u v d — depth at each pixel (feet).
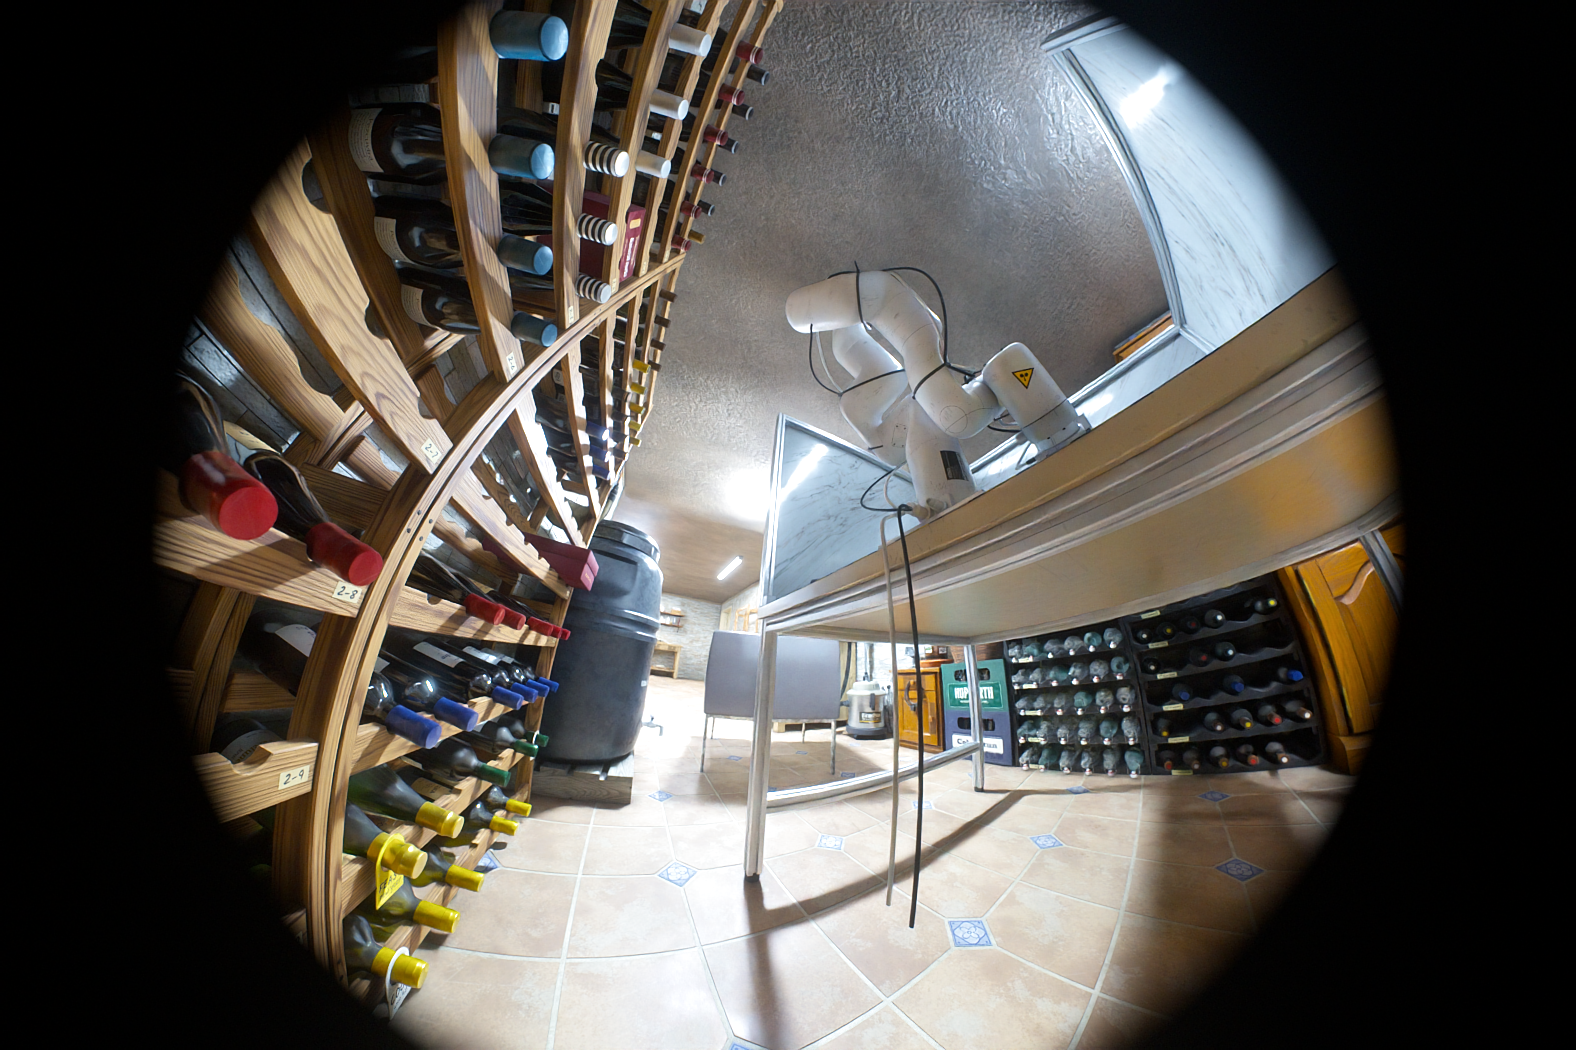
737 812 2.382
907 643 2.893
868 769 3.823
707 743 4.934
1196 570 0.969
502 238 0.441
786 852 1.716
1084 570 1.037
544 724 2.110
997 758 3.243
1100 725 2.467
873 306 1.114
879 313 1.167
